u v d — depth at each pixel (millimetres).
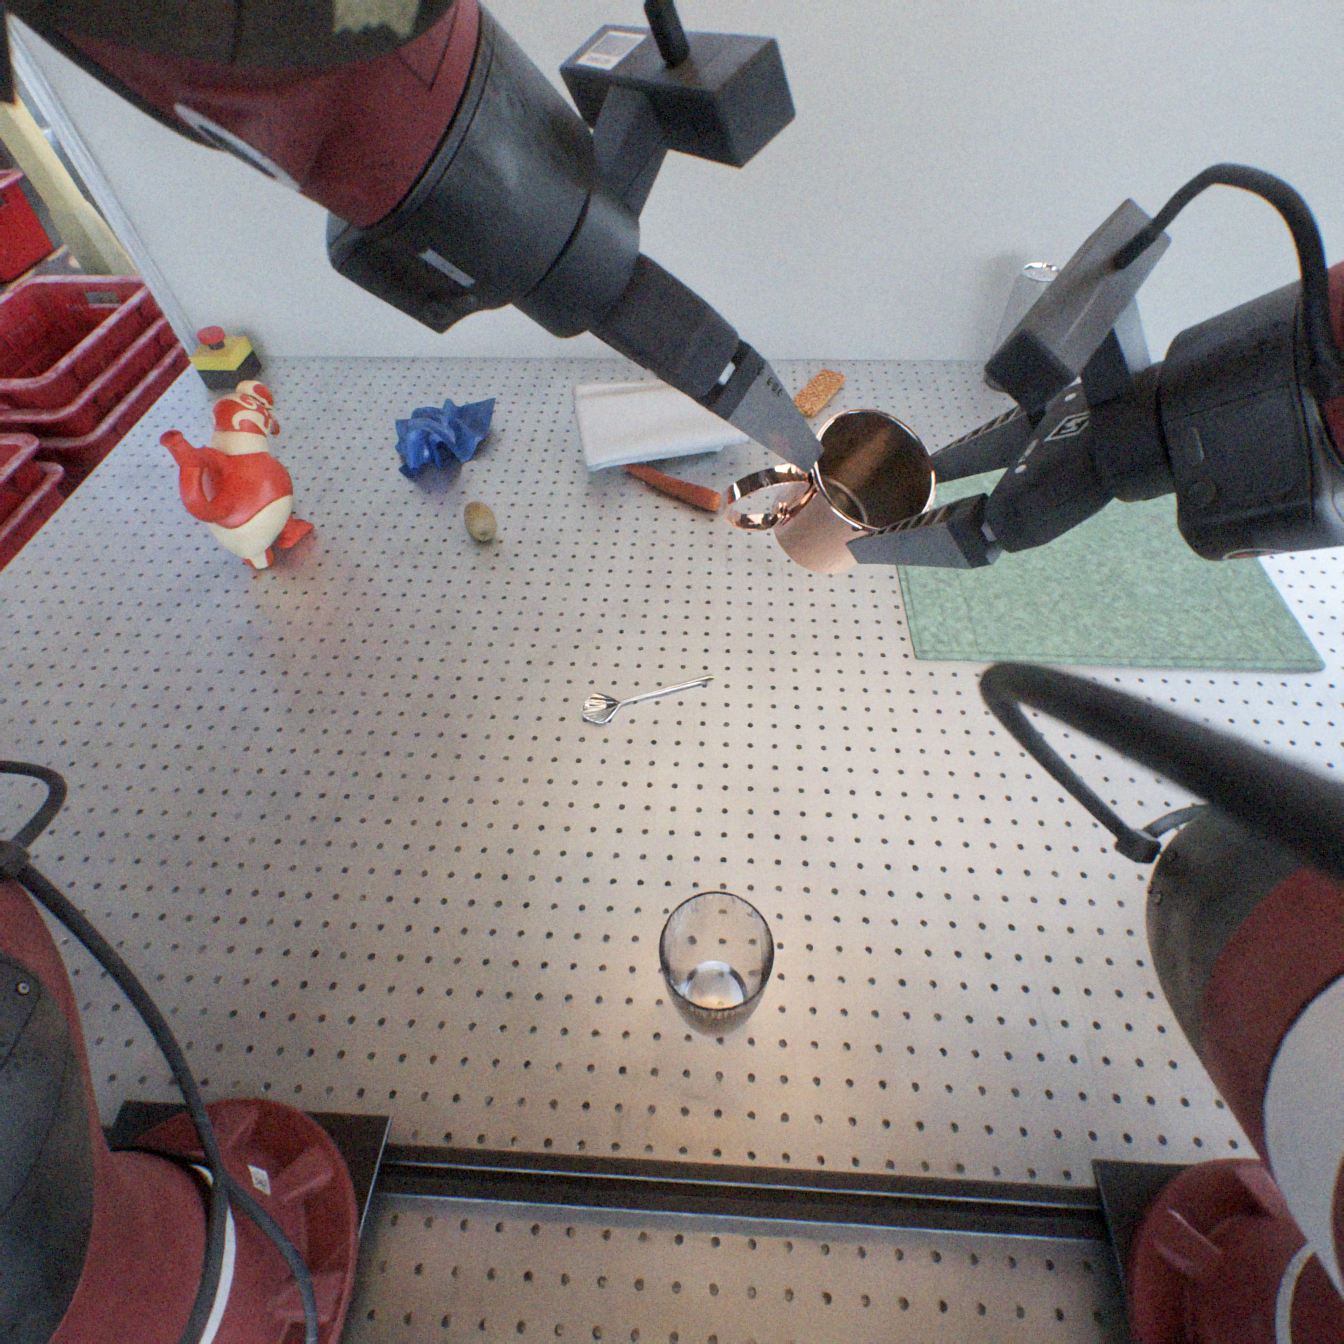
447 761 724
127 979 336
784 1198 478
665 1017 571
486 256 253
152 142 987
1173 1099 528
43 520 1801
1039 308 288
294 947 613
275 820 688
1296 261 1023
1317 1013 164
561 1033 572
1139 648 785
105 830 686
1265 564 866
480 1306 468
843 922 614
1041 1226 461
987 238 1022
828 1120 526
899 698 757
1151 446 314
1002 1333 453
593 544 918
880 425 483
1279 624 802
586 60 298
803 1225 489
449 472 1019
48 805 328
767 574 879
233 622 849
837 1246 481
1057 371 284
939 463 476
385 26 127
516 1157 492
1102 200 977
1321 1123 150
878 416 475
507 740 737
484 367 1194
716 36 255
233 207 1047
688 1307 464
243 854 667
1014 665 109
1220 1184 459
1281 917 195
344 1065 557
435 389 1155
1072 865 640
